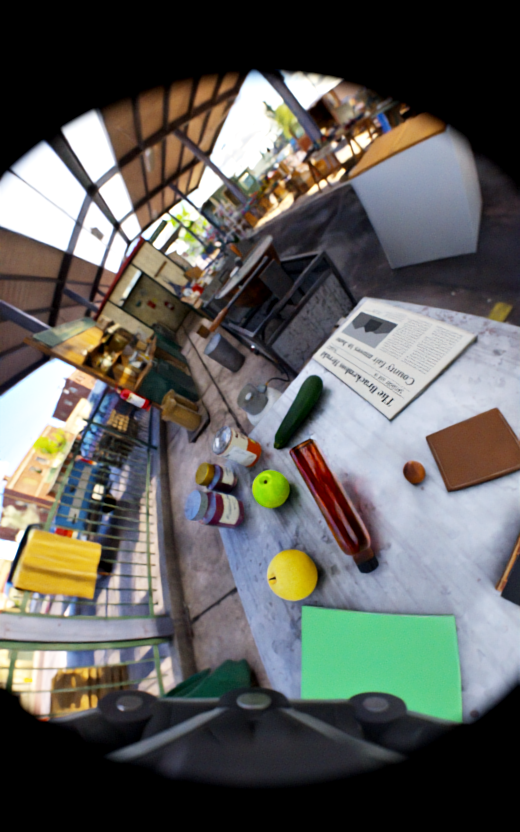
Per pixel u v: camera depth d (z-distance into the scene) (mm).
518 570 146
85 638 1021
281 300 1090
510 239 855
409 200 975
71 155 3346
